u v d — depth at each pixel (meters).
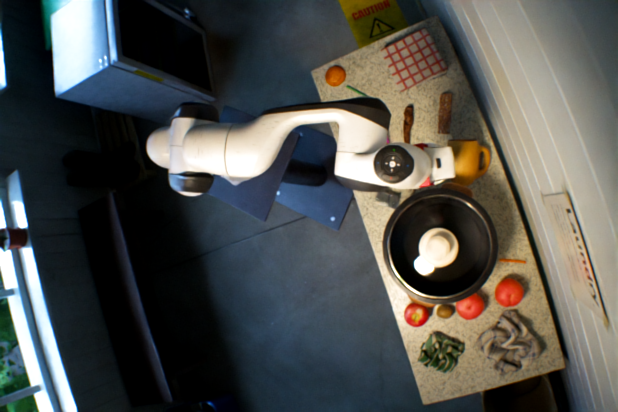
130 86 2.109
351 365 2.299
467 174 1.197
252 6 2.539
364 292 2.279
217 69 2.620
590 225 0.529
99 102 2.190
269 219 2.481
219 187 1.658
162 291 2.759
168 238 2.741
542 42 0.450
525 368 1.196
